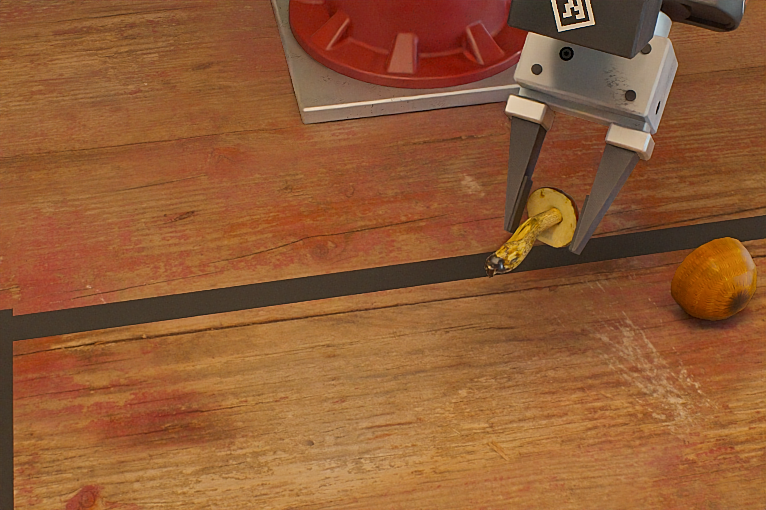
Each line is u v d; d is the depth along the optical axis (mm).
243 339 928
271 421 876
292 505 829
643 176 1054
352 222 1014
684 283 917
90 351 919
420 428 873
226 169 1057
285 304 952
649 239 1002
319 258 986
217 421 876
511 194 798
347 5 1126
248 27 1197
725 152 1075
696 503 832
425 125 1098
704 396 893
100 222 1012
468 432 871
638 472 849
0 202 1028
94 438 866
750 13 1217
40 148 1074
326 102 1094
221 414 880
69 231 1005
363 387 898
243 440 865
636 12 688
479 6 1118
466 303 954
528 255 989
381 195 1036
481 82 1115
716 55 1170
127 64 1156
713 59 1166
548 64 779
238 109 1112
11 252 989
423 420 878
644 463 854
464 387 898
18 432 869
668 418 880
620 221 1016
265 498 833
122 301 953
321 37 1134
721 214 1023
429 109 1111
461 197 1035
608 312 948
